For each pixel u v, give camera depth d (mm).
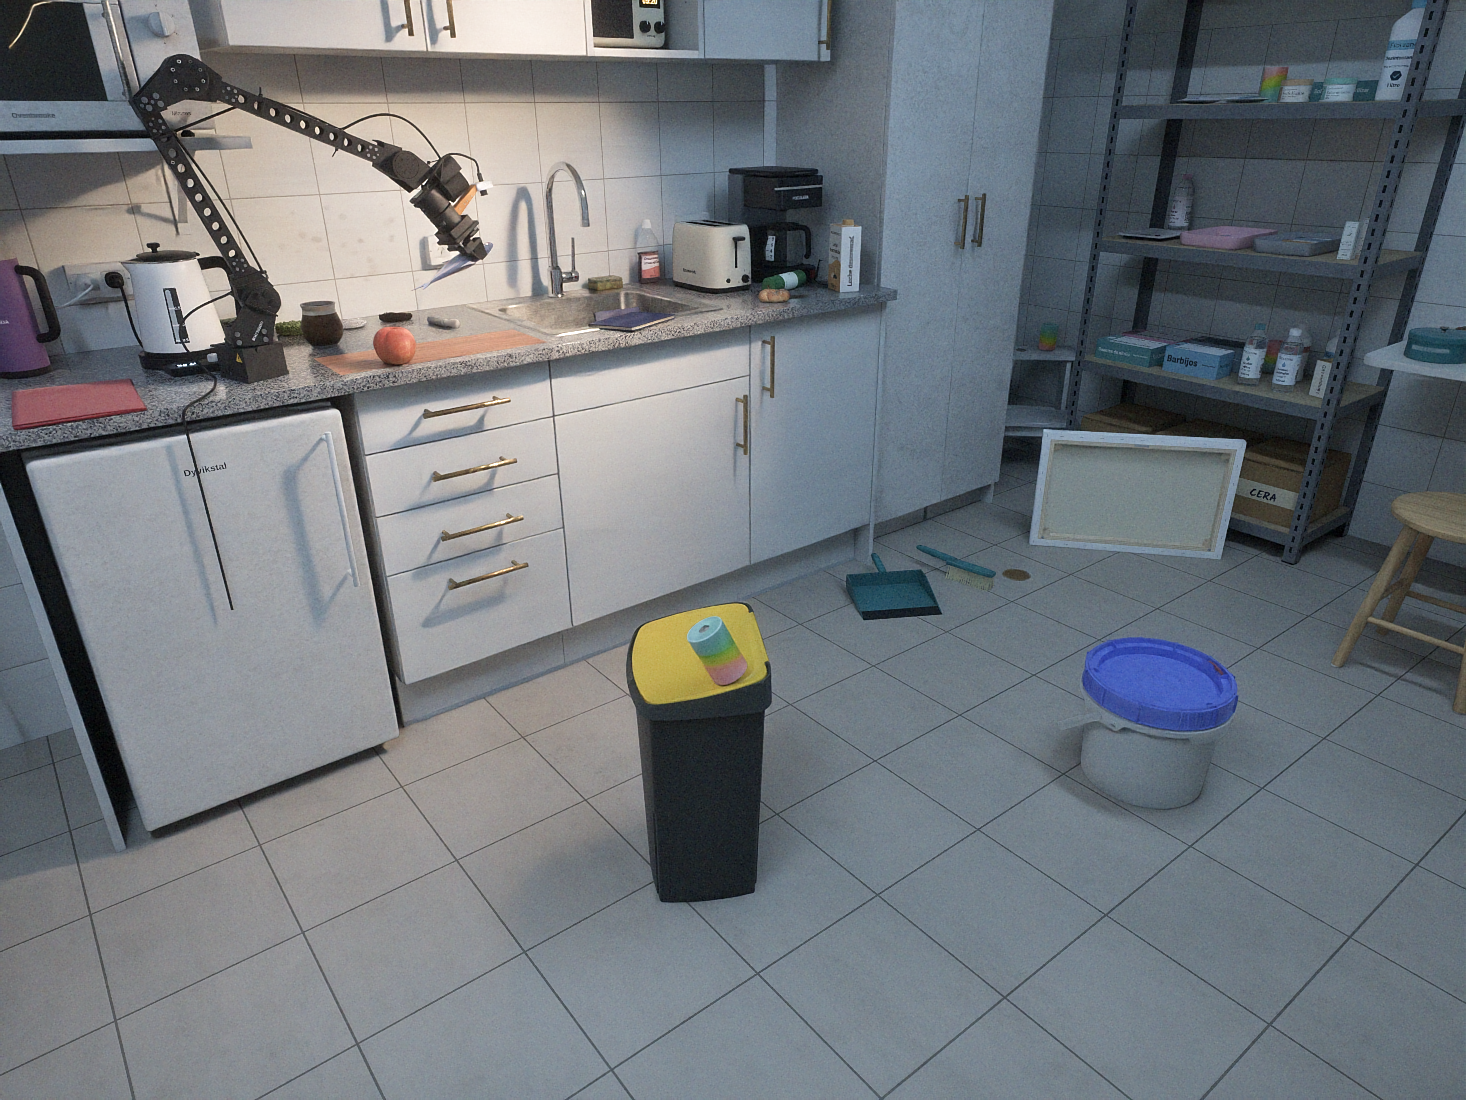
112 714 1893
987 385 3441
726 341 2560
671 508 2629
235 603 1965
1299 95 2911
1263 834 2036
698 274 2807
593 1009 1655
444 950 1774
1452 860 1966
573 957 1756
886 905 1862
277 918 1850
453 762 2279
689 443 2594
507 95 2576
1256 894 1883
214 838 2053
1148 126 3590
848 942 1781
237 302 1946
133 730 1925
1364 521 3364
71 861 1998
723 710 1663
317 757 2186
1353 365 3265
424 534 2207
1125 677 2145
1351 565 3195
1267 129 3284
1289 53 3177
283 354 1971
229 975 1731
